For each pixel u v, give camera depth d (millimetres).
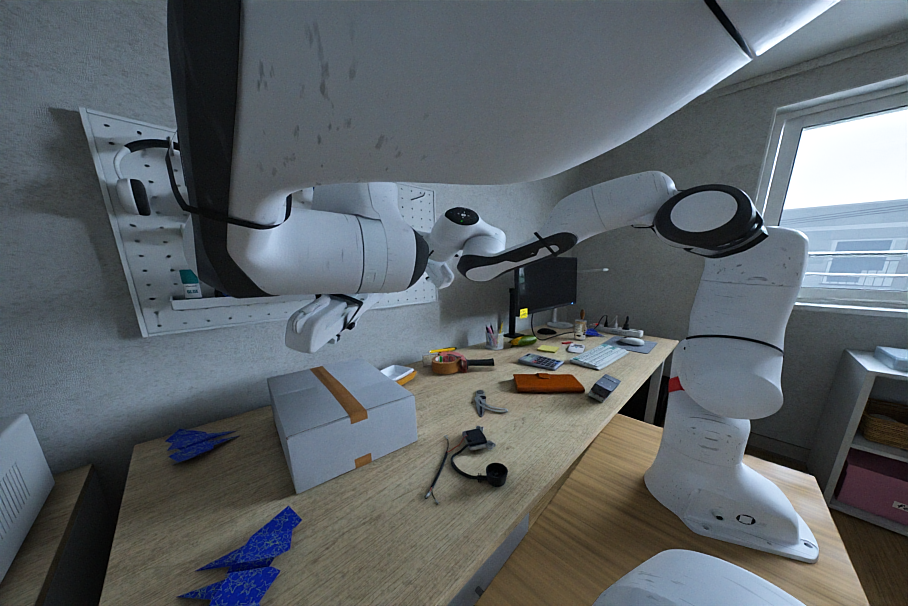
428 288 1080
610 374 969
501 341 1376
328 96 71
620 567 400
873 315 1122
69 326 527
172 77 77
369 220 243
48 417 527
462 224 572
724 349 400
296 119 77
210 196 114
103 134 504
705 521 463
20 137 463
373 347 984
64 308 520
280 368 789
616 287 1787
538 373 922
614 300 1809
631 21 50
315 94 71
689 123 1422
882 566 874
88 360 550
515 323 1465
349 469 514
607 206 470
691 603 116
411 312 1074
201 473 512
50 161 486
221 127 82
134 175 536
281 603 316
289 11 60
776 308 385
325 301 348
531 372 986
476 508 439
